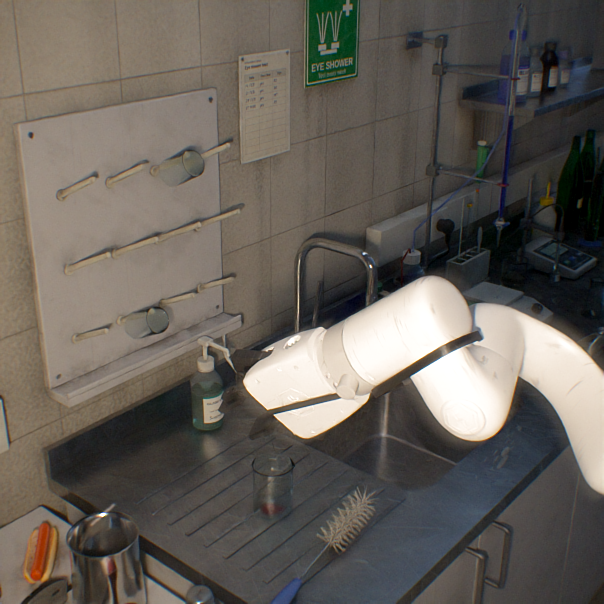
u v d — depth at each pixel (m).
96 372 1.639
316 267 2.156
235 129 1.806
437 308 0.759
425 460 2.122
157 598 1.385
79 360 1.611
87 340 1.614
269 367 0.871
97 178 1.535
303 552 1.443
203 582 1.402
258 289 2.001
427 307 0.755
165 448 1.729
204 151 1.722
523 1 2.632
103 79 1.518
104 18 1.487
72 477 1.637
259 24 1.781
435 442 2.129
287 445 1.738
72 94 1.476
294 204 2.023
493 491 1.605
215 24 1.688
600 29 2.961
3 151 1.403
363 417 2.165
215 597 1.392
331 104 2.034
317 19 1.908
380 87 2.170
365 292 2.324
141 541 1.489
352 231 2.238
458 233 2.693
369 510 1.488
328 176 2.097
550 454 1.730
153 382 1.811
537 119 2.922
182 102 1.644
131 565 1.280
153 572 1.494
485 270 2.536
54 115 1.460
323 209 2.116
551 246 2.668
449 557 1.459
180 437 1.767
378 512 1.545
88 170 1.516
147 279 1.692
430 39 2.289
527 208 2.542
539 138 2.973
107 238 1.588
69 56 1.453
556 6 2.814
